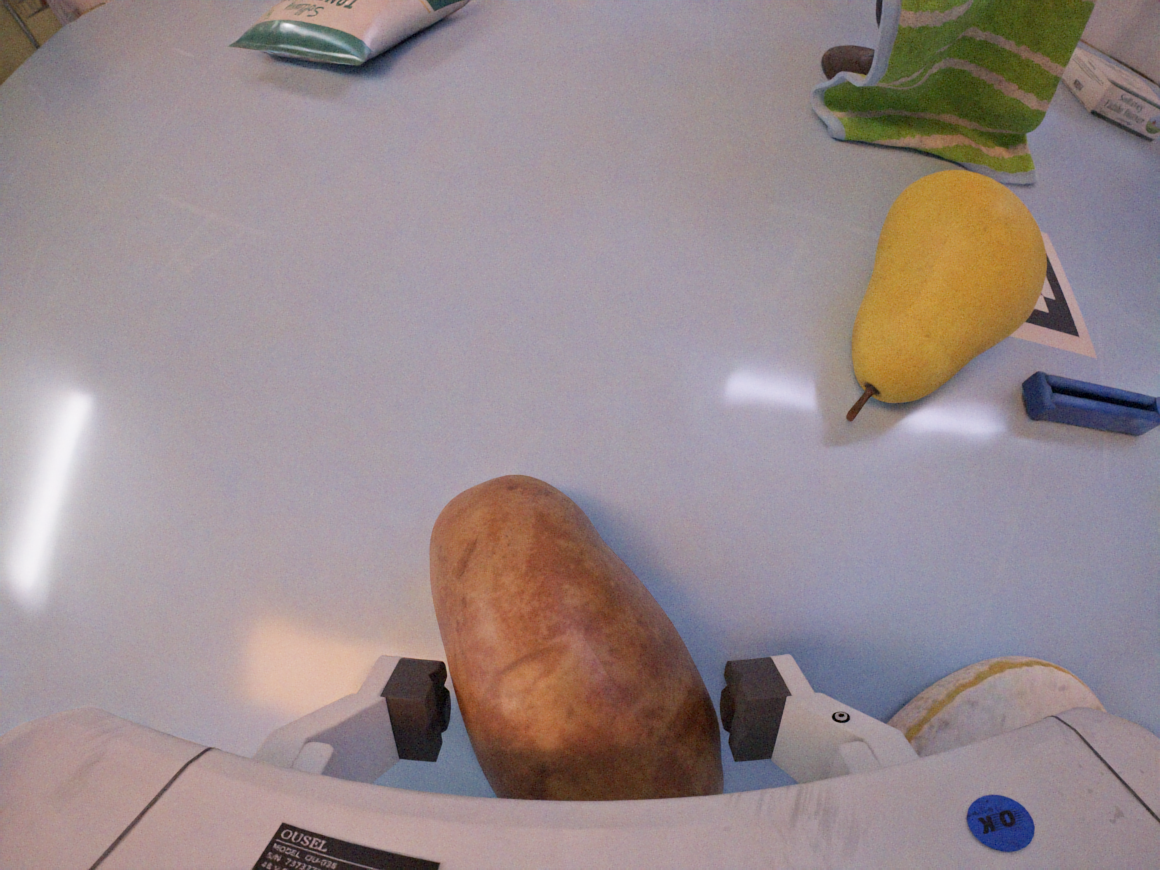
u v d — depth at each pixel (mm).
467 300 189
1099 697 123
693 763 93
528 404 173
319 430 171
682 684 102
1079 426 166
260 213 215
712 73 249
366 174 220
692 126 228
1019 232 122
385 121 236
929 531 153
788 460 164
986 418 168
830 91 221
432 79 250
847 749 73
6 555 152
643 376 176
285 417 174
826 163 220
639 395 174
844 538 154
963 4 132
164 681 138
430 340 183
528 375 177
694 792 90
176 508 161
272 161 230
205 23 335
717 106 235
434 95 243
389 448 168
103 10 448
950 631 140
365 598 150
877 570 149
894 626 142
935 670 136
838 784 58
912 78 181
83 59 362
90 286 207
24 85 374
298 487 164
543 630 95
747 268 193
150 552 155
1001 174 221
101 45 370
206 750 62
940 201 137
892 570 149
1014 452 162
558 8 284
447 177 216
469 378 177
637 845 52
